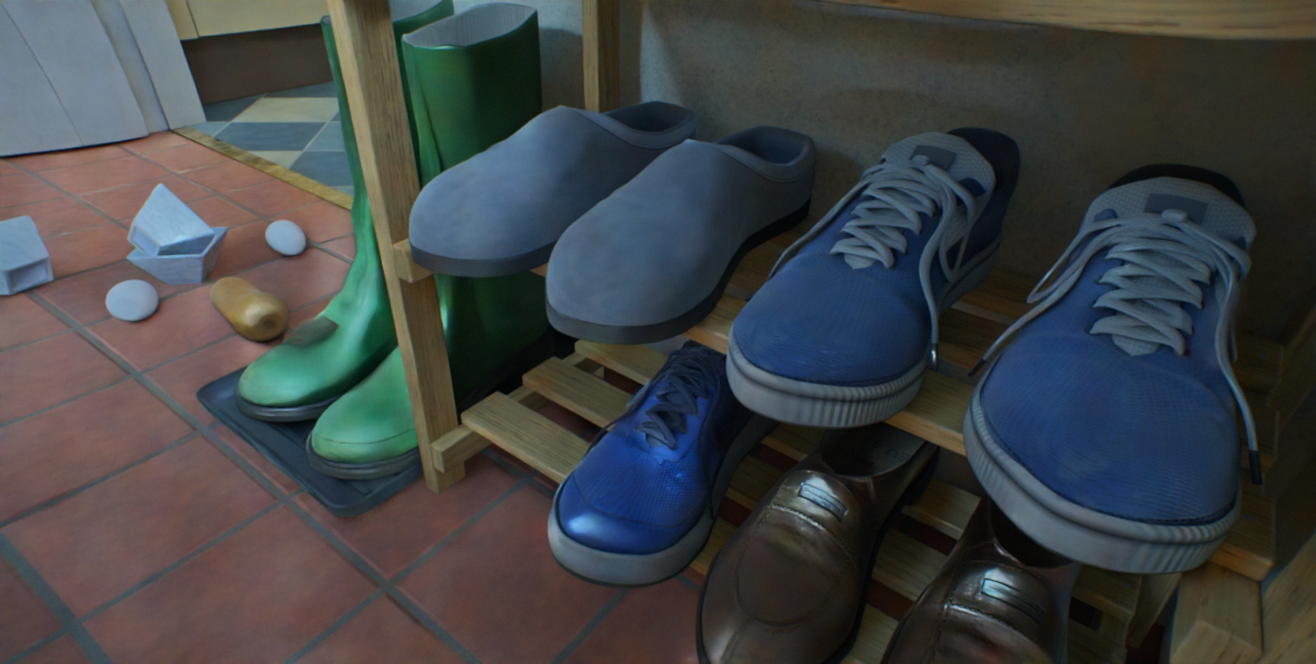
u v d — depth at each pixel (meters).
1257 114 0.415
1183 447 0.261
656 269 0.380
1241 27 0.198
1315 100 0.402
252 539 0.606
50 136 1.342
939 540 0.624
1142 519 0.247
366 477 0.641
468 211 0.435
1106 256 0.326
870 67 0.529
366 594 0.562
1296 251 0.430
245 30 1.636
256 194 1.233
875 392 0.316
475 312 0.715
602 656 0.523
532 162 0.465
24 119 1.313
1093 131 0.462
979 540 0.447
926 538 0.625
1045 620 0.407
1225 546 0.286
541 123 0.496
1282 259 0.435
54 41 1.307
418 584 0.571
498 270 0.443
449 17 0.653
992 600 0.416
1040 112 0.475
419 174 0.730
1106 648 0.460
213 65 1.655
